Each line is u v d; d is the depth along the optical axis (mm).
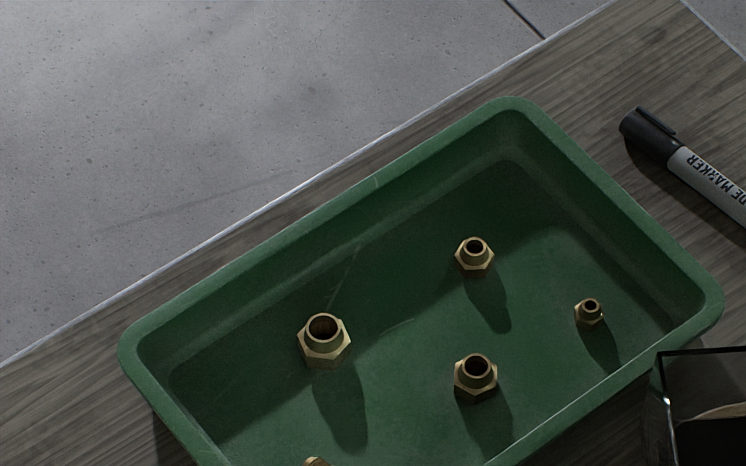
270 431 967
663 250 995
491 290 1016
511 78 1100
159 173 2051
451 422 972
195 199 2033
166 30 2160
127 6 2178
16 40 2148
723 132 1081
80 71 2125
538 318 1007
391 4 2186
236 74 2127
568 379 987
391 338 999
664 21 1125
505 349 996
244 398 978
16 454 962
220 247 1033
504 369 990
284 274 1008
